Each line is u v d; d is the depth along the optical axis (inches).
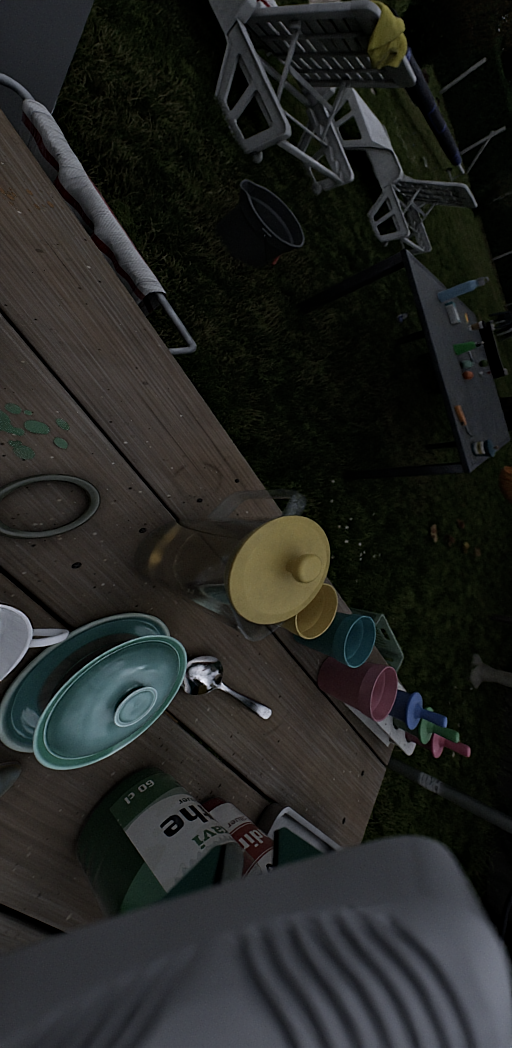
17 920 8.82
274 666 16.73
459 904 2.04
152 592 13.07
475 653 105.80
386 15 52.75
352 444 78.16
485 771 93.39
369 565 72.75
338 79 72.36
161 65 56.50
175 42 59.75
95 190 14.83
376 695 18.30
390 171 109.87
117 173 45.59
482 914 2.06
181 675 11.13
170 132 54.80
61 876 9.57
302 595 10.26
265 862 10.53
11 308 11.54
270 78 82.93
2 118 12.58
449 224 260.57
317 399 71.01
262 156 69.67
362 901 2.02
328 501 66.34
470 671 98.81
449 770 78.60
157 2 59.08
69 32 24.89
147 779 10.94
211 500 15.99
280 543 10.00
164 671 10.32
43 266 12.58
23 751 9.24
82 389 12.70
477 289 308.19
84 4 23.51
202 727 13.44
